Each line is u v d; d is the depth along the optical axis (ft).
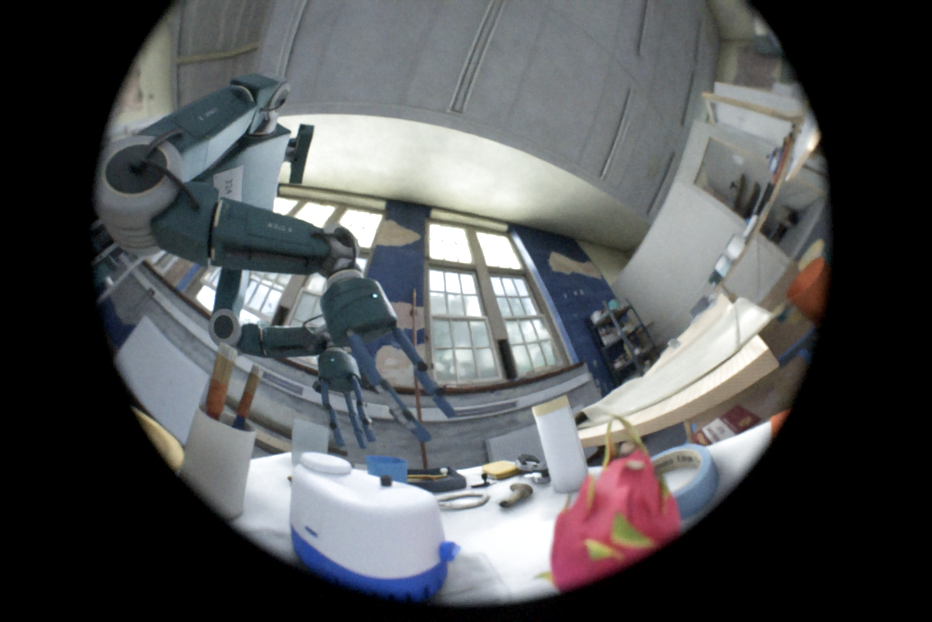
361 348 0.534
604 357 5.347
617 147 7.237
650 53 3.295
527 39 4.299
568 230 13.452
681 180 5.228
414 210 10.754
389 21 3.371
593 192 8.998
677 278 5.258
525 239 11.772
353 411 0.756
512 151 7.335
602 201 9.599
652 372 1.387
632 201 9.455
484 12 3.521
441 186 9.788
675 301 5.045
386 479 0.196
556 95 5.826
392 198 10.850
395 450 2.076
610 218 11.228
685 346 1.079
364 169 8.460
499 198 10.500
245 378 1.504
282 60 2.783
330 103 4.920
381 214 10.435
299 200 8.951
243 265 0.372
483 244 11.090
